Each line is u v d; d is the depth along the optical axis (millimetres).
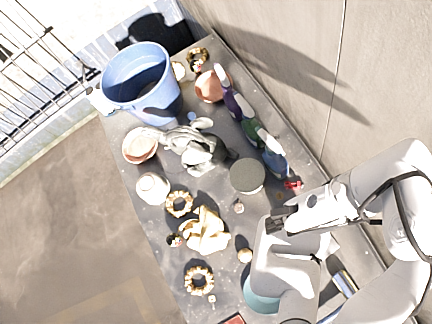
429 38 252
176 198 1101
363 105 494
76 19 1629
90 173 2205
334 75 537
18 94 1837
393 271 363
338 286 818
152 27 1972
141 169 1184
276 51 764
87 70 2006
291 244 636
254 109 1142
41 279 2004
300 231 469
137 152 1205
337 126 670
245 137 1112
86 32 1745
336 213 395
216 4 1011
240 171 982
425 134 354
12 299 2014
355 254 864
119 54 1092
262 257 618
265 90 1146
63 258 2016
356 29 378
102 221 2034
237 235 995
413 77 318
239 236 992
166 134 960
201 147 937
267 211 996
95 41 1839
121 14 1764
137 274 1830
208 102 1208
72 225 2092
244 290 905
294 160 1031
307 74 663
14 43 1520
